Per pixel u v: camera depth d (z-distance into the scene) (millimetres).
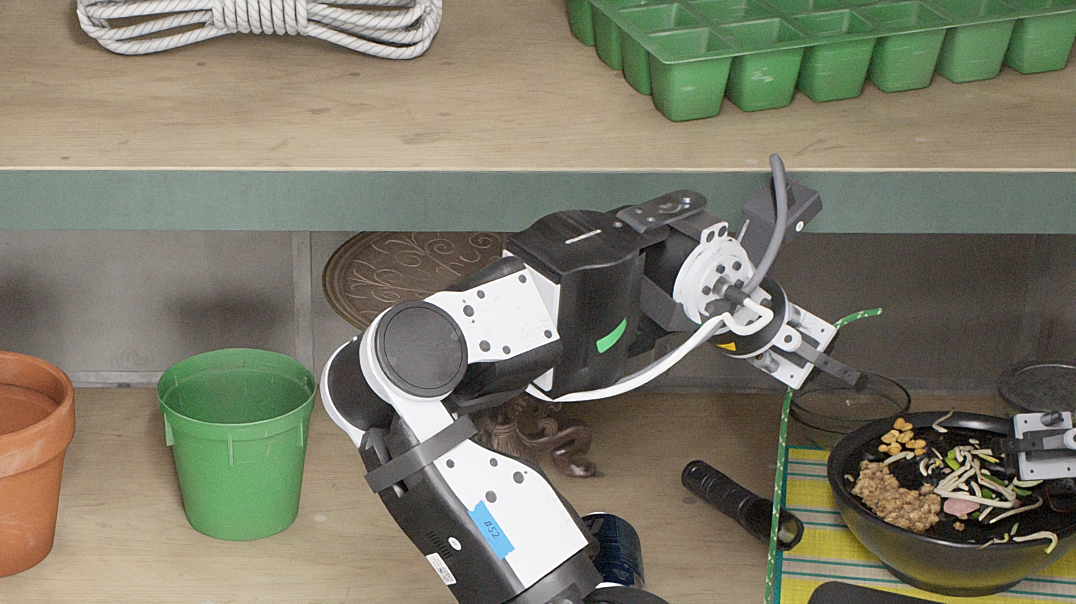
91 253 2073
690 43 1594
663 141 1554
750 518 1866
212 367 1932
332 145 1564
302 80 1668
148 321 2105
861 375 1453
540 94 1632
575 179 1523
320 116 1609
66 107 1637
